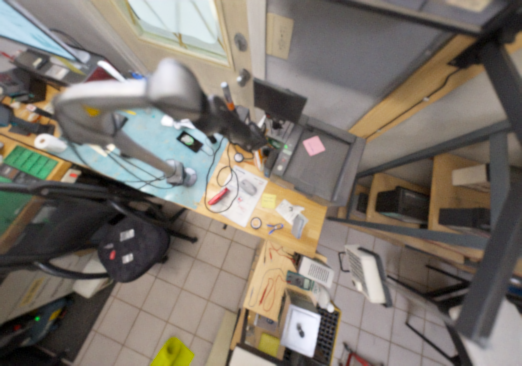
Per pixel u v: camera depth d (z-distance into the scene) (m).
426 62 0.402
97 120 0.228
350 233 1.407
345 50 0.452
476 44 0.336
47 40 0.490
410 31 0.367
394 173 1.009
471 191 0.624
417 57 0.408
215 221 1.420
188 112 0.224
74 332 1.190
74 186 0.625
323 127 0.562
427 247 0.919
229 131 0.298
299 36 0.461
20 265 0.675
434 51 0.385
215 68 0.740
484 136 0.508
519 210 0.256
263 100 0.418
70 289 1.179
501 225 0.261
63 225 0.720
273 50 0.526
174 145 0.740
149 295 1.263
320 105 0.687
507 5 0.216
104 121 0.245
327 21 0.405
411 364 1.167
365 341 1.200
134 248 0.904
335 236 1.398
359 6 0.262
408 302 1.272
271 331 0.906
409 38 0.379
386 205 0.890
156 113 0.785
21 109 0.785
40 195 0.587
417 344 1.199
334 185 0.537
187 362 1.150
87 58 0.665
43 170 0.714
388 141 0.747
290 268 0.802
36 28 0.450
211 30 0.566
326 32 0.428
